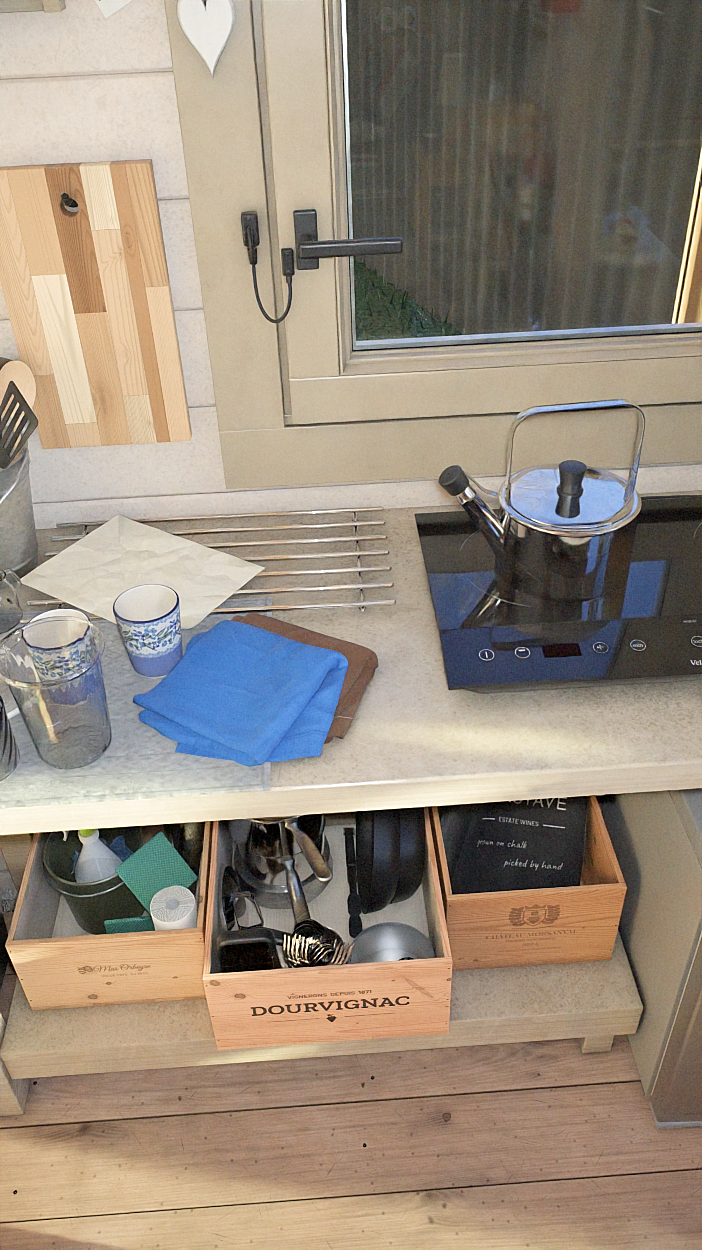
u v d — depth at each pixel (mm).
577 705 1150
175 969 1596
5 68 1135
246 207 1226
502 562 1239
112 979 1603
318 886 1791
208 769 1082
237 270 1273
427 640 1256
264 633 1203
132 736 1127
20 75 1141
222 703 1132
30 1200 1582
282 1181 1592
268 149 1193
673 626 1161
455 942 1626
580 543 1152
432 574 1260
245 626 1218
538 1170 1592
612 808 1749
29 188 1189
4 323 1316
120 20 1112
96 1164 1623
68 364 1327
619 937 1718
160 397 1363
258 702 1121
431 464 1462
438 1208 1551
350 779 1068
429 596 1332
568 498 1193
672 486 1532
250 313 1308
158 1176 1604
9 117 1167
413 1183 1582
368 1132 1649
